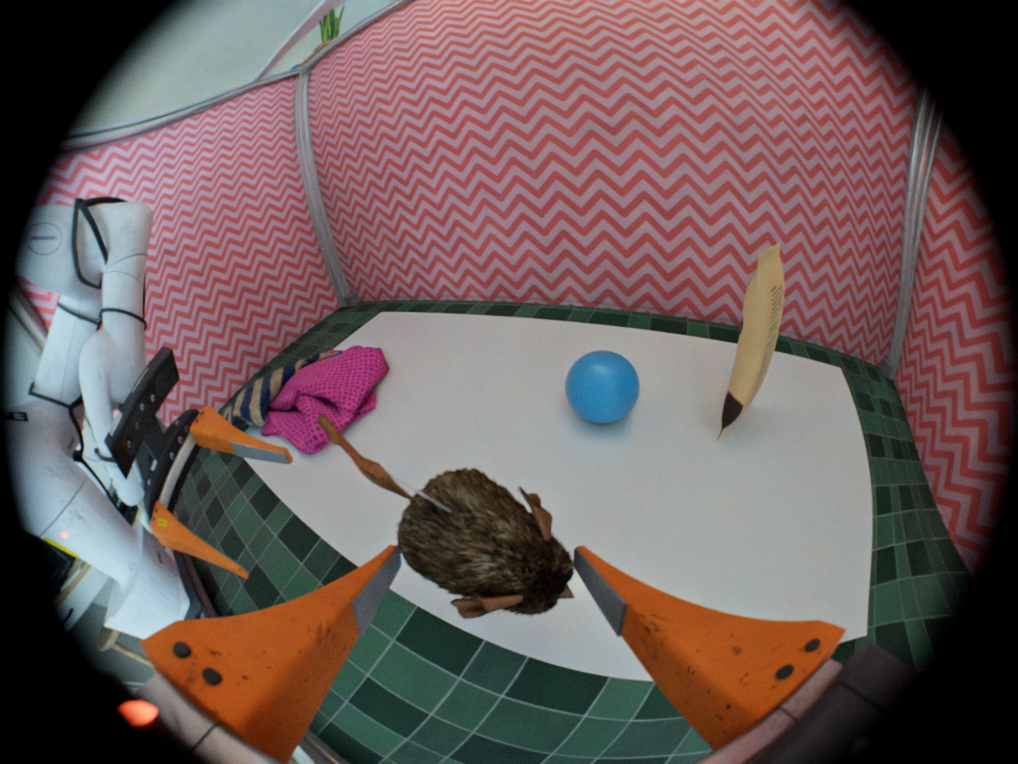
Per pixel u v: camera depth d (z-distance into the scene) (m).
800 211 0.246
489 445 0.317
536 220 0.461
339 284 0.714
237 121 0.254
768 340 0.196
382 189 0.528
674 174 0.327
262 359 0.580
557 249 0.477
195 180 0.245
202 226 0.337
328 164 0.528
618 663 0.139
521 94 0.330
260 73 0.166
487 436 0.327
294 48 0.441
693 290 0.416
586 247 0.455
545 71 0.289
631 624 0.065
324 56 0.282
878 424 0.177
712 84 0.191
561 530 0.233
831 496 0.166
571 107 0.322
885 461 0.131
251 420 0.370
